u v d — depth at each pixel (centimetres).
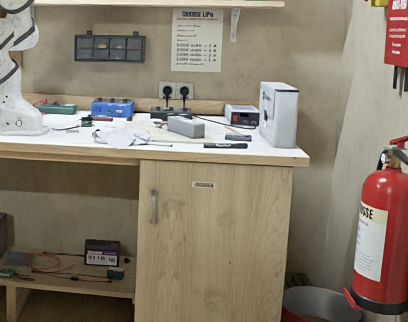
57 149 164.9
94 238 241.4
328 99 216.9
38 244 246.5
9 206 246.6
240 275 162.8
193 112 224.5
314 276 226.5
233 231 161.6
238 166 159.0
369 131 182.4
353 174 196.0
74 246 243.6
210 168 160.5
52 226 244.2
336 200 213.8
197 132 171.5
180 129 177.1
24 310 224.1
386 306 137.9
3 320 216.0
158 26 225.2
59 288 207.5
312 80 217.1
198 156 157.7
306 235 225.1
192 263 165.0
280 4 192.2
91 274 217.8
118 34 228.5
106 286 207.8
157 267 167.1
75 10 230.4
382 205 136.6
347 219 199.9
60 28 232.4
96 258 225.1
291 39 216.6
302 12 214.6
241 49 220.5
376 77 177.9
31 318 218.0
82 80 233.5
